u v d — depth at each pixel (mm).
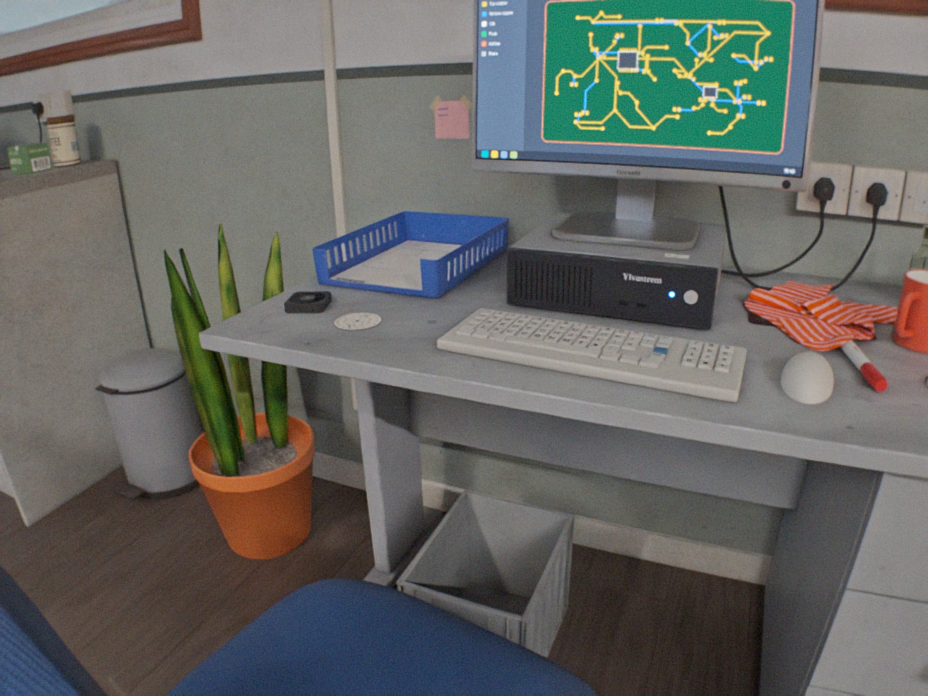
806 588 876
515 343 797
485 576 1396
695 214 1171
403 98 1317
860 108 992
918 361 757
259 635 745
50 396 1611
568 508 1529
